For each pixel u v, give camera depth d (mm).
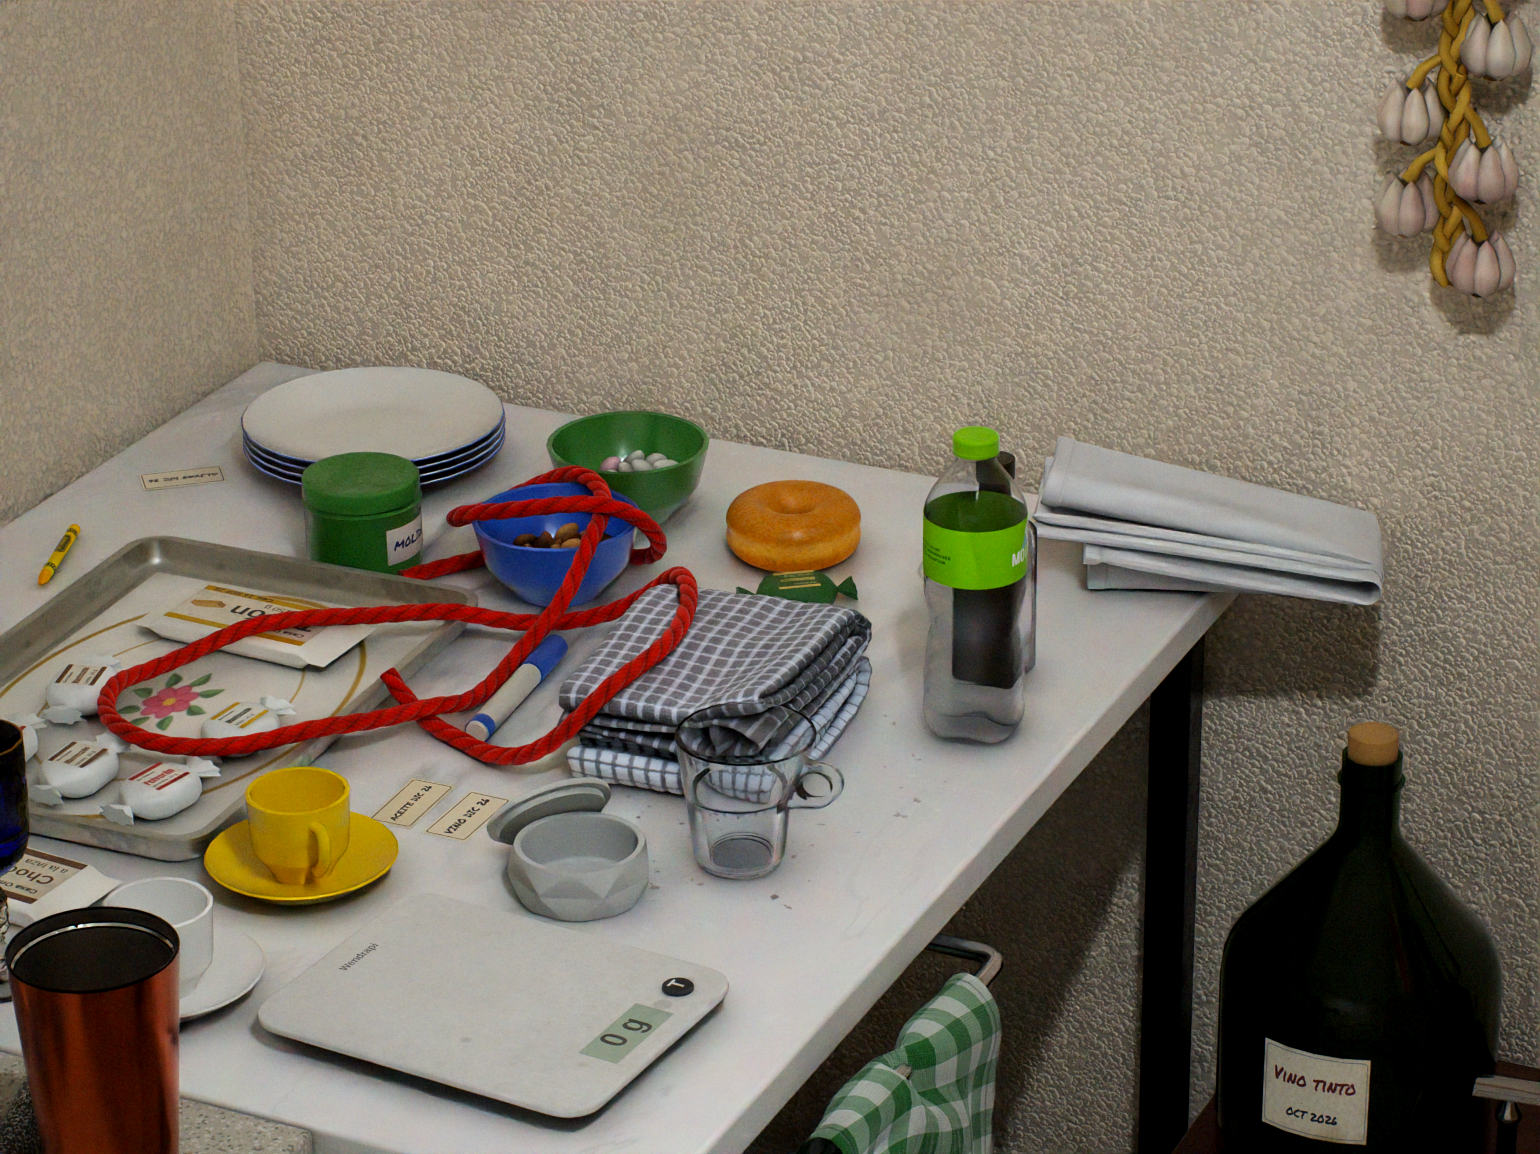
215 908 2495
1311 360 2923
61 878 2498
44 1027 2130
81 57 3026
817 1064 2373
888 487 3046
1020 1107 3284
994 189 2978
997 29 2928
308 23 3175
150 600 2880
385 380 3155
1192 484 2914
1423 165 2773
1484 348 2863
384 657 2794
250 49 3208
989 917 3226
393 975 2385
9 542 2979
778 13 2998
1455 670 2969
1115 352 2987
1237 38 2852
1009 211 2980
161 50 3119
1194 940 3153
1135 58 2891
